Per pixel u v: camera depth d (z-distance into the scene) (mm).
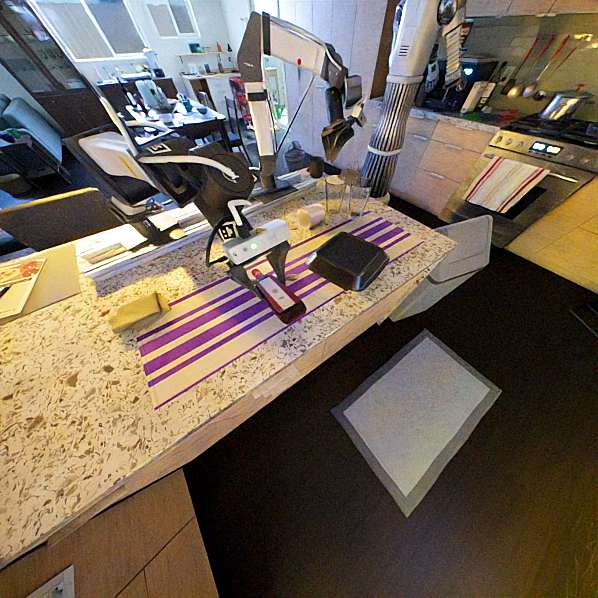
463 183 1806
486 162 1602
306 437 1065
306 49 507
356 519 885
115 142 273
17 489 331
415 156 2051
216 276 612
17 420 390
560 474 965
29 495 327
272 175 789
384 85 2084
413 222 767
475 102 1672
